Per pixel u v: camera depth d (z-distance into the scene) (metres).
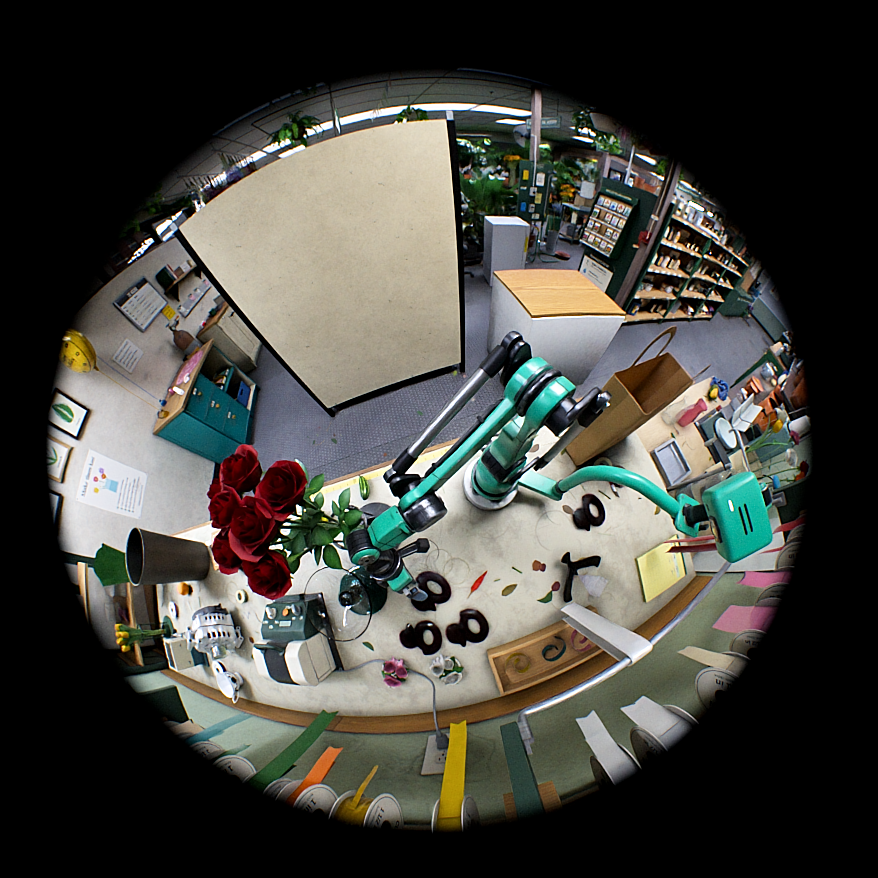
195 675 0.357
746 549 0.079
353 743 0.243
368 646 0.440
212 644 0.342
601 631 0.226
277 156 1.423
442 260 0.946
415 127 0.323
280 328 0.993
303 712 0.342
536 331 1.096
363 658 0.427
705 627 0.181
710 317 1.845
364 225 0.685
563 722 0.200
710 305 1.708
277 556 0.172
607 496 0.510
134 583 0.268
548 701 0.147
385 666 0.393
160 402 1.185
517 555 0.497
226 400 1.621
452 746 0.137
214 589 0.527
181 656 0.314
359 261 0.838
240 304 0.766
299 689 0.383
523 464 0.358
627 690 0.192
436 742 0.238
